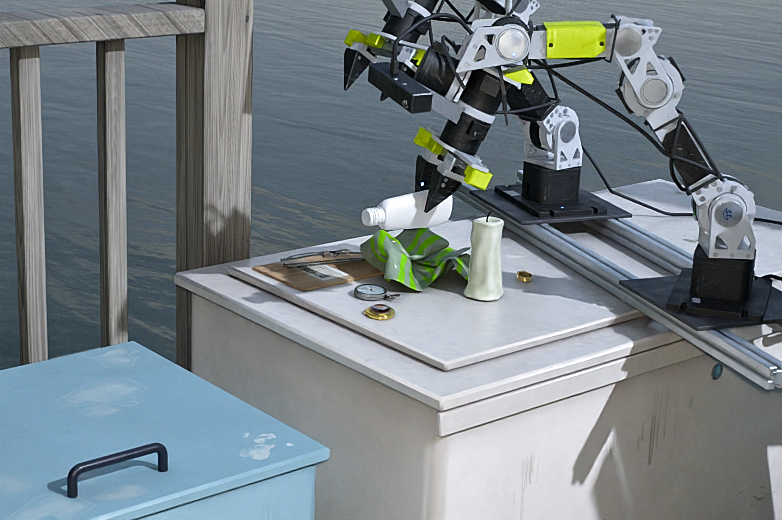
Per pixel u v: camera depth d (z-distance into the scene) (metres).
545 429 1.998
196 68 2.273
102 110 2.203
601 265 2.242
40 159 2.143
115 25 2.136
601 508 2.123
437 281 2.235
